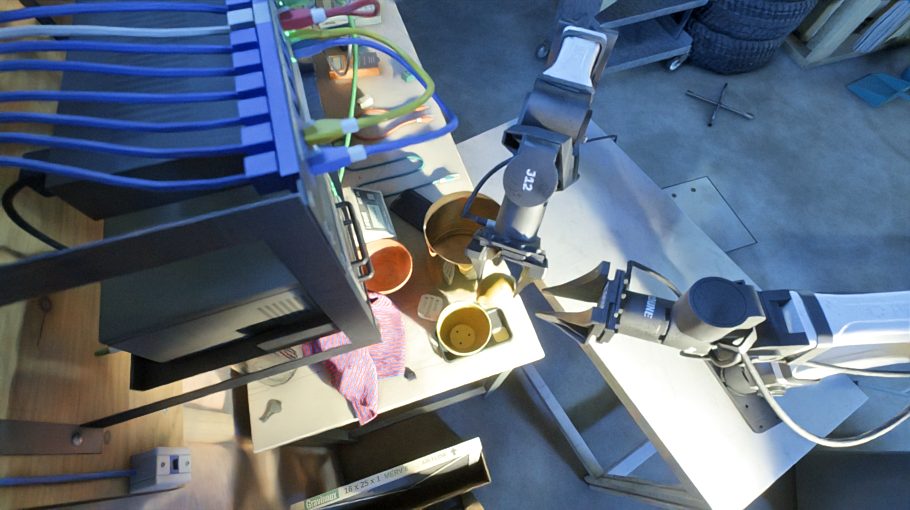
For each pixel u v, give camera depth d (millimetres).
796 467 1345
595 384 1478
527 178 404
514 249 470
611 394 1463
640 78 2239
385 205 856
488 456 1363
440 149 991
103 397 422
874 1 1973
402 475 787
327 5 1183
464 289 767
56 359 380
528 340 777
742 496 701
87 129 285
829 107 2163
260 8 305
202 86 307
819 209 1856
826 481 1227
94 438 395
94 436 395
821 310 428
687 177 1926
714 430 749
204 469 604
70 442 368
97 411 409
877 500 1071
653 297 480
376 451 1363
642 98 2167
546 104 441
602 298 494
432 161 974
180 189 226
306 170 231
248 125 260
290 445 1048
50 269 184
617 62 2110
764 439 744
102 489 390
